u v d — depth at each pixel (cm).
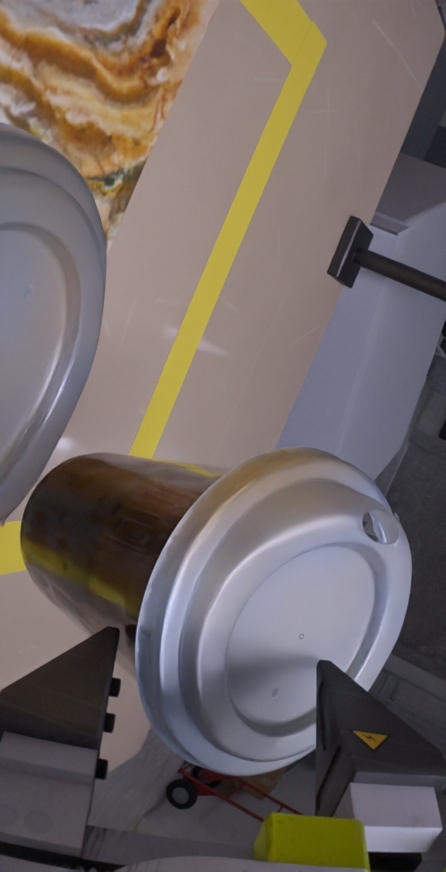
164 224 45.9
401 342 125.7
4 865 14.6
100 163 38.0
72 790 16.6
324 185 64.4
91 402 47.5
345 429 112.9
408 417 161.4
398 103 71.8
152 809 446.7
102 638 22.4
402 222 100.3
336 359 105.9
